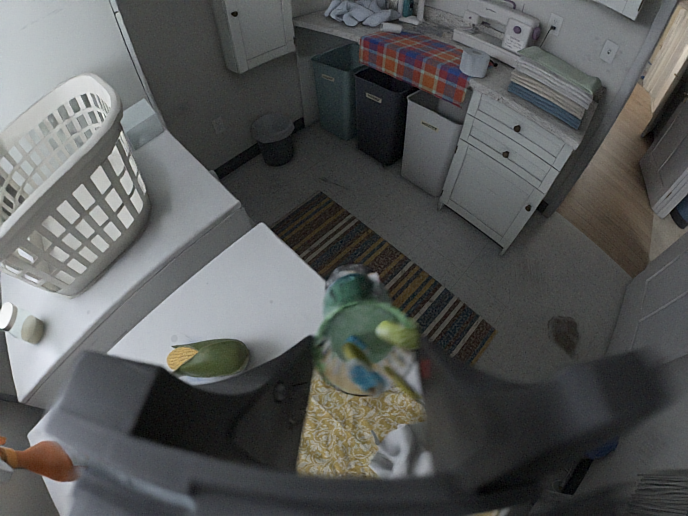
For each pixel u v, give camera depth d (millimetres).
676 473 489
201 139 1712
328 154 2139
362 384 121
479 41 1213
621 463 794
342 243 1748
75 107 677
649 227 1851
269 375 88
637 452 750
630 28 729
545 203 1811
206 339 481
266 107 1925
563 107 910
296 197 1932
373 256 1704
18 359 431
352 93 1862
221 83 1547
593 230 1816
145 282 560
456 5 1321
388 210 1873
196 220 616
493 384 72
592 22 856
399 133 1851
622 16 720
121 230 528
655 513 419
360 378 121
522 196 1316
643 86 3896
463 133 1339
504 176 1320
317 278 539
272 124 2009
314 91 2107
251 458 67
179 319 498
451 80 1142
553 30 1039
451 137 1488
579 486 931
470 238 1769
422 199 1920
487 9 1069
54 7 413
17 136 509
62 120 610
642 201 2009
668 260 1159
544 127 972
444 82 1175
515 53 1133
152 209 637
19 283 533
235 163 2053
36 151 583
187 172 695
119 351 461
